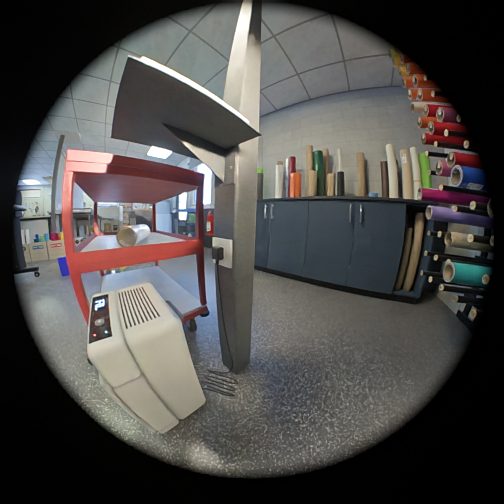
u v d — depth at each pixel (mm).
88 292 814
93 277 1098
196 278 1510
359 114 1163
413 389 208
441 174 411
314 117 1527
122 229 445
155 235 924
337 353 551
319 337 690
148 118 190
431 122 352
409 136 864
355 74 838
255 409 315
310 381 421
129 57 59
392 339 533
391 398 225
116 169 317
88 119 1134
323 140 1529
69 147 1521
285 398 356
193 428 217
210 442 180
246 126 258
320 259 1317
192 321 686
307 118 1590
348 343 603
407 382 253
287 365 521
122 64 577
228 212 385
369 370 398
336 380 399
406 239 869
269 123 1970
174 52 679
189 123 234
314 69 946
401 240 846
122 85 95
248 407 323
